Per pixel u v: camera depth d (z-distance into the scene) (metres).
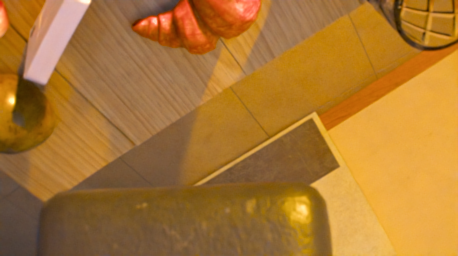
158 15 0.426
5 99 0.393
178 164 1.810
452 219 1.381
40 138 0.425
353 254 1.426
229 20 0.409
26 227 1.803
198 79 0.507
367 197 1.569
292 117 1.816
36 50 0.354
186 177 1.866
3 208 1.703
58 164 0.526
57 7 0.342
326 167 1.648
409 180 1.528
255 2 0.415
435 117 1.607
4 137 0.395
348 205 1.529
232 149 1.837
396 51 1.744
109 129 0.516
